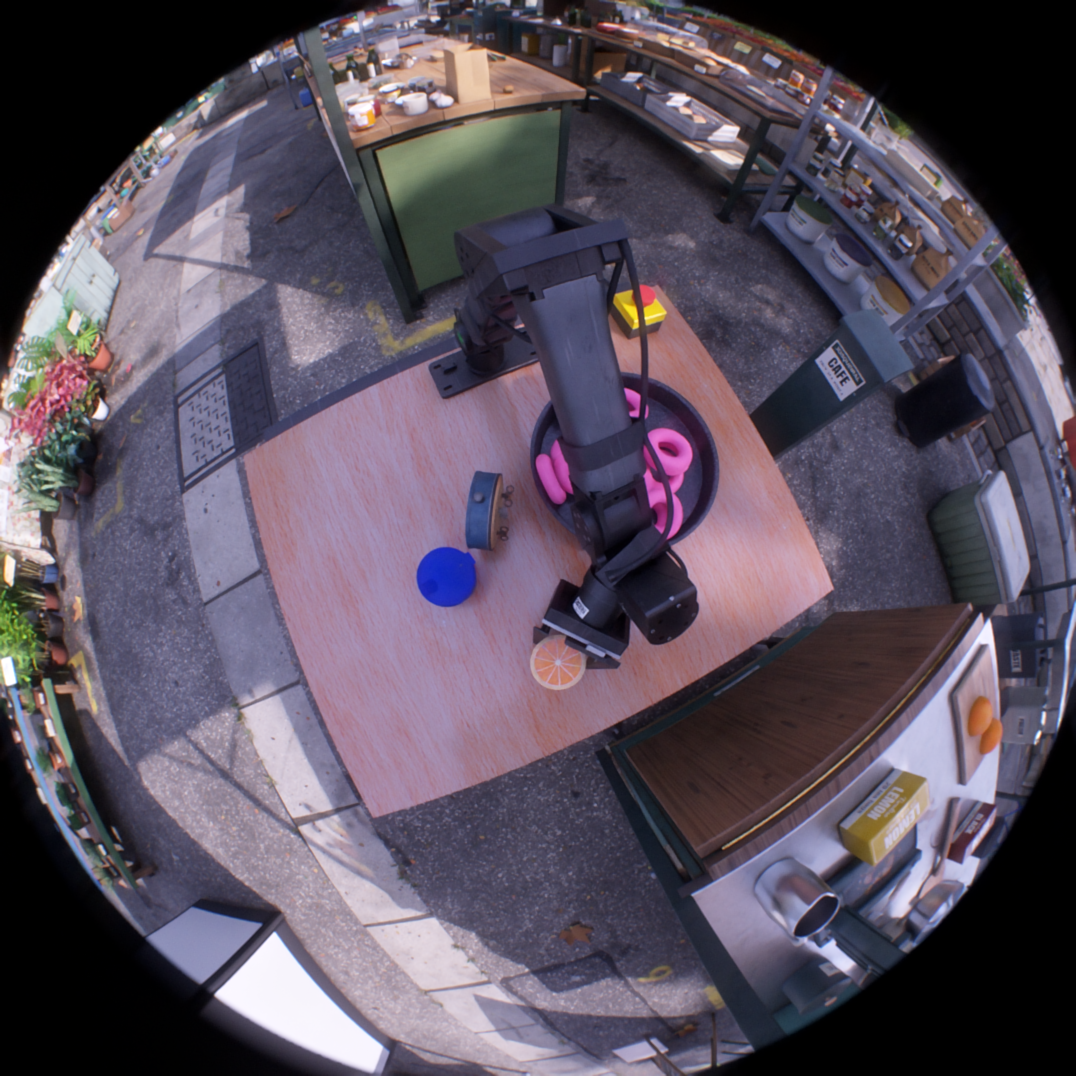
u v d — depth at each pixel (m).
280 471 0.616
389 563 0.592
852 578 1.372
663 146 1.872
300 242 1.657
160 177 2.174
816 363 0.615
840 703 0.523
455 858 1.176
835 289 1.466
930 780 0.386
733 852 0.383
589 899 1.147
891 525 1.416
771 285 1.631
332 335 1.529
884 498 1.438
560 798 1.227
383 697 0.557
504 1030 0.963
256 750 1.228
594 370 0.282
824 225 1.357
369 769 0.535
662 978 1.046
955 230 0.634
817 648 0.770
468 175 1.014
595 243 0.223
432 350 0.660
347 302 1.563
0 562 0.769
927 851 0.354
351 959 1.042
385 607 0.580
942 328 1.558
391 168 0.871
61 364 1.078
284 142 1.971
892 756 0.399
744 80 0.937
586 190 1.726
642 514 0.360
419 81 0.707
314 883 1.123
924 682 0.429
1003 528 0.994
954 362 1.071
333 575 0.587
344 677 0.560
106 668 1.238
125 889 0.918
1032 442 1.136
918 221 1.291
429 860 1.171
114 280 1.593
